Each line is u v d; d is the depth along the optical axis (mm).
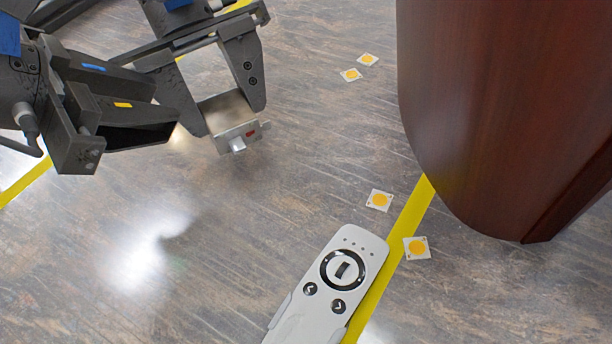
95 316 340
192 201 403
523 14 190
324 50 530
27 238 393
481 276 332
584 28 178
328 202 389
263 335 319
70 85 258
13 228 402
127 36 592
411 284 333
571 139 233
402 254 350
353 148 426
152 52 381
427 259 345
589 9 171
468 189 322
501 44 211
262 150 435
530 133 240
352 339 311
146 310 339
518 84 220
